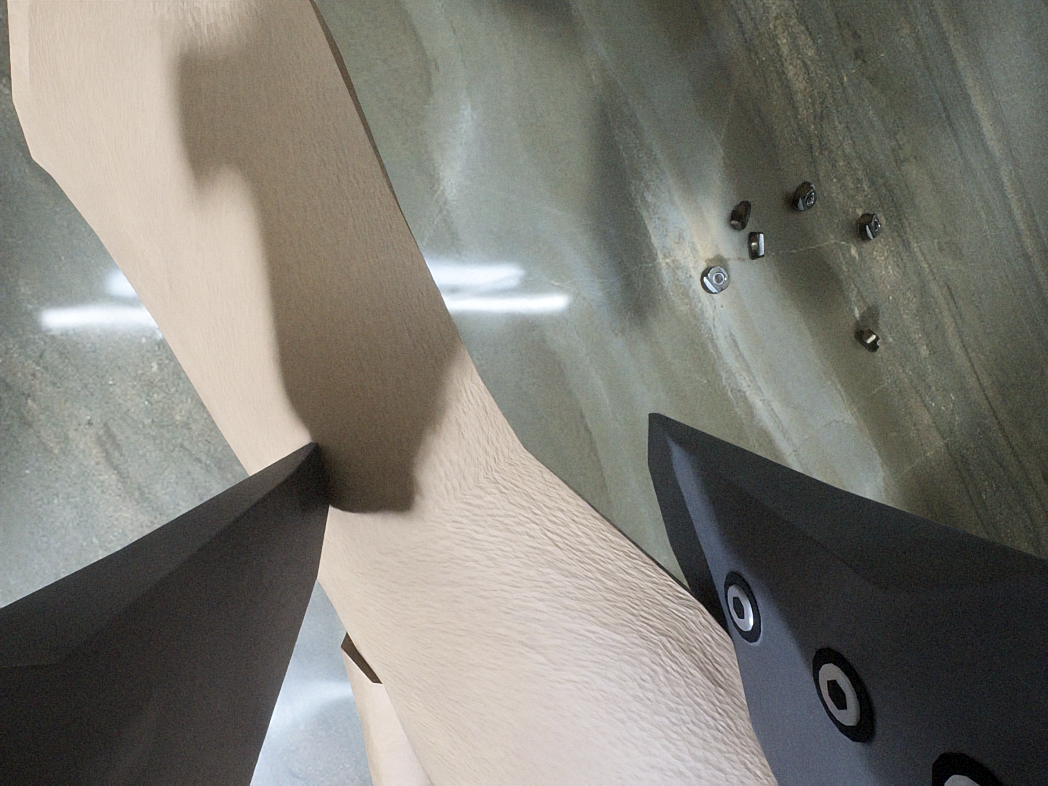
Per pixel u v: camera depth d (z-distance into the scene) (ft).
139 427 0.895
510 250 0.985
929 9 1.108
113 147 0.377
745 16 1.046
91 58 0.365
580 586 0.277
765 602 0.235
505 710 0.314
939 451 1.133
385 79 0.945
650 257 1.026
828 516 0.213
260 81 0.306
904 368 1.116
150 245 0.393
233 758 0.245
